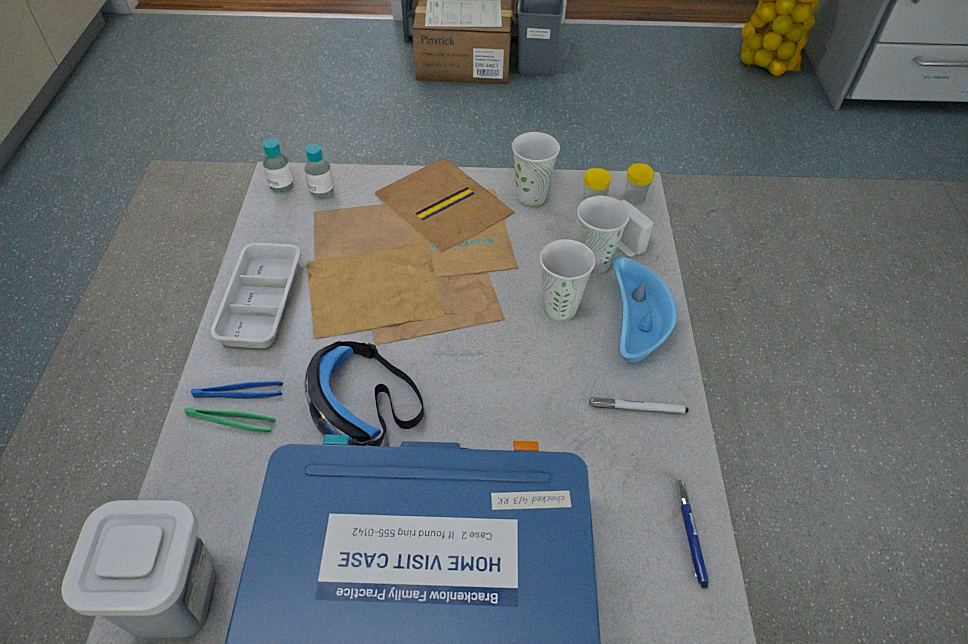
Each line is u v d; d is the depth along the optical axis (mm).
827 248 2333
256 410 985
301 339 1064
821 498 1774
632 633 804
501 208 1248
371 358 1043
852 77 2713
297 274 1148
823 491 1786
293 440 956
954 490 1790
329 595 705
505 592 708
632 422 978
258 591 707
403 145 2658
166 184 2505
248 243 1192
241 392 990
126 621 736
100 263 2261
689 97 2873
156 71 2958
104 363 2015
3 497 1756
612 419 981
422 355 1048
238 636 680
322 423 965
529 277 1148
